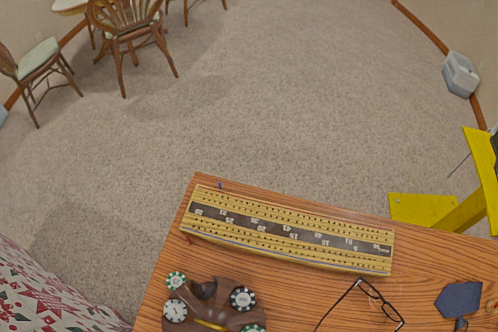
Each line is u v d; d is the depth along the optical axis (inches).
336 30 87.02
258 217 19.82
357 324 15.87
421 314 15.55
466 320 13.98
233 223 19.57
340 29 87.68
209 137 60.43
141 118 63.99
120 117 64.47
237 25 87.21
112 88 70.94
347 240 18.68
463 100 70.50
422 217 48.76
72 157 58.08
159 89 69.47
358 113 64.52
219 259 18.87
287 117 63.44
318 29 86.65
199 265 18.61
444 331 14.23
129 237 48.02
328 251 18.46
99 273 43.68
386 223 20.02
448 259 17.75
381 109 65.58
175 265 18.55
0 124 65.21
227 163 56.82
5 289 15.35
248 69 73.07
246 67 73.58
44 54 52.62
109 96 69.11
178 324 13.66
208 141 59.85
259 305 14.41
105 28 50.02
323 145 59.17
